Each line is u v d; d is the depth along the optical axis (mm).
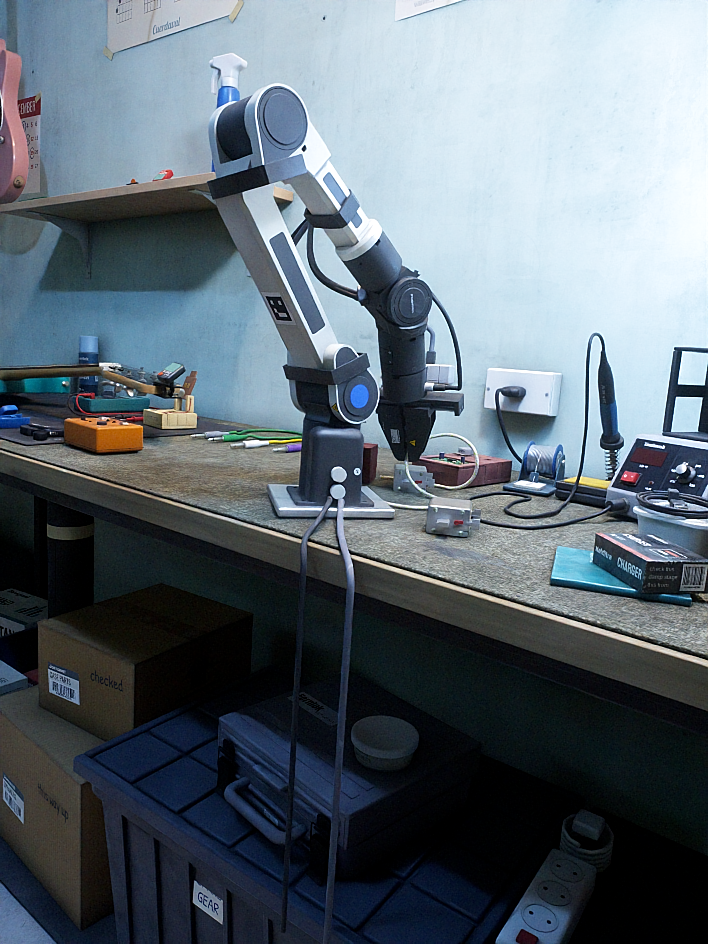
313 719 990
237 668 1401
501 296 1191
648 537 638
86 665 1241
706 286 995
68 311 2042
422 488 952
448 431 1279
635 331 1060
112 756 1031
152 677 1206
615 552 608
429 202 1263
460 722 1318
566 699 1182
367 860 831
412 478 949
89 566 1692
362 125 1339
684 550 600
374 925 760
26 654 1742
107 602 1424
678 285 1018
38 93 2037
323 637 1520
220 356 1648
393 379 877
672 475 826
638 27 1021
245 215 679
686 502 743
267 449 1246
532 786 1028
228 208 690
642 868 849
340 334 1417
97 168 1890
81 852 1137
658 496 744
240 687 1263
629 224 1052
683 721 519
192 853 879
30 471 1015
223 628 1347
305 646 1556
